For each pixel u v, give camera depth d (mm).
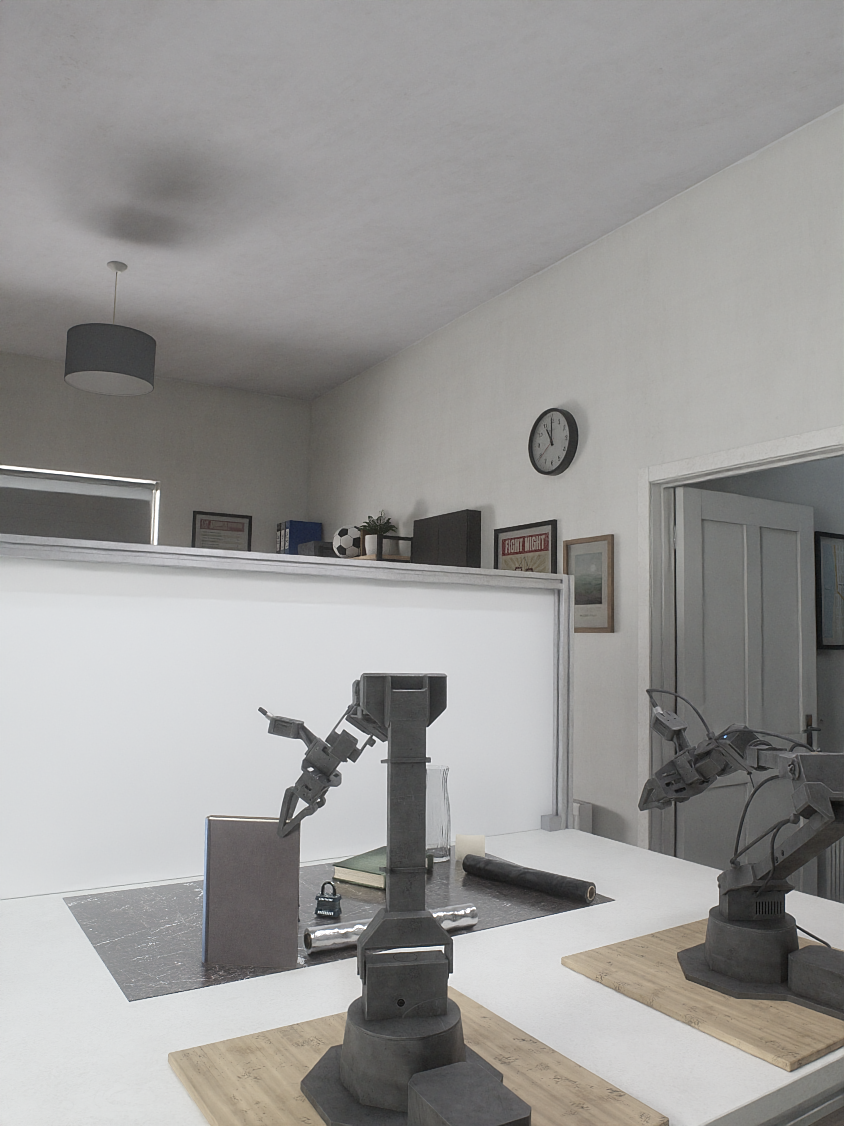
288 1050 965
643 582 3254
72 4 2246
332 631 1911
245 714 1787
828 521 4030
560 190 3223
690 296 3144
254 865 1253
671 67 2483
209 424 5863
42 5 2246
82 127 2833
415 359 4946
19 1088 876
